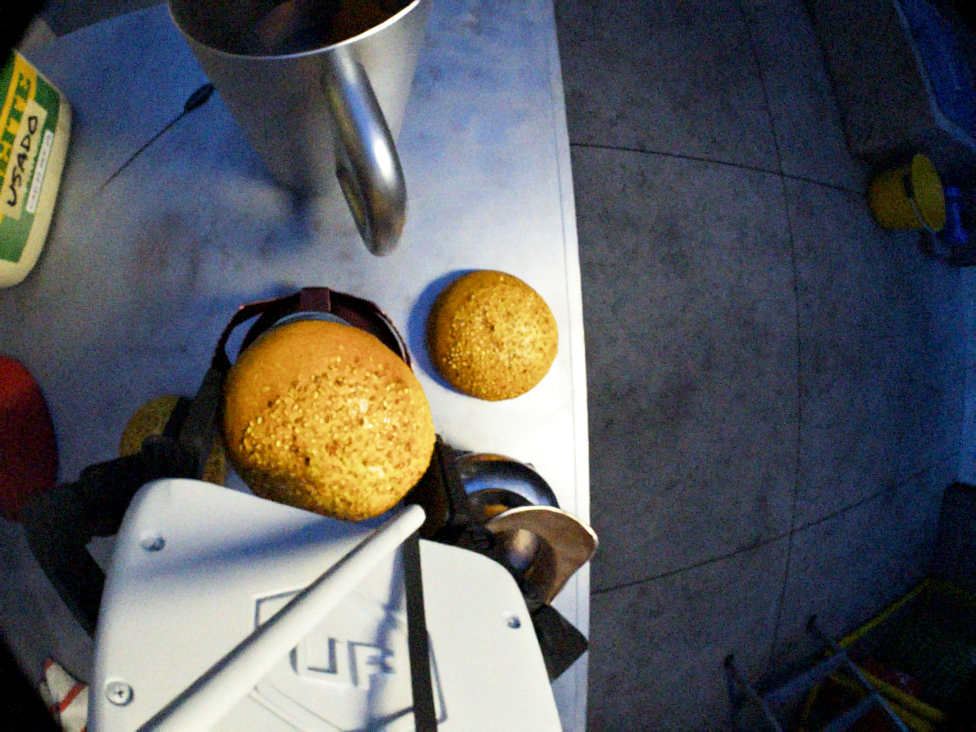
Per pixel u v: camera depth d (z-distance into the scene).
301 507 0.155
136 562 0.074
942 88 1.114
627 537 1.310
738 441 1.392
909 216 1.382
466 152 0.308
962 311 1.788
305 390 0.143
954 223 1.496
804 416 1.461
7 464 0.203
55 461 0.240
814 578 1.513
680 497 1.347
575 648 0.139
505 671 0.097
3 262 0.194
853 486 1.546
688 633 1.375
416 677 0.080
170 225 0.265
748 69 1.410
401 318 0.301
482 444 0.313
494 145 0.312
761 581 1.441
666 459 1.332
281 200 0.282
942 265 1.724
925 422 1.684
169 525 0.085
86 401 0.251
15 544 0.228
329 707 0.071
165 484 0.093
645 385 1.312
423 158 0.302
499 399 0.294
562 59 1.250
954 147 1.215
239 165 0.275
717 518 1.382
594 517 1.285
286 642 0.063
